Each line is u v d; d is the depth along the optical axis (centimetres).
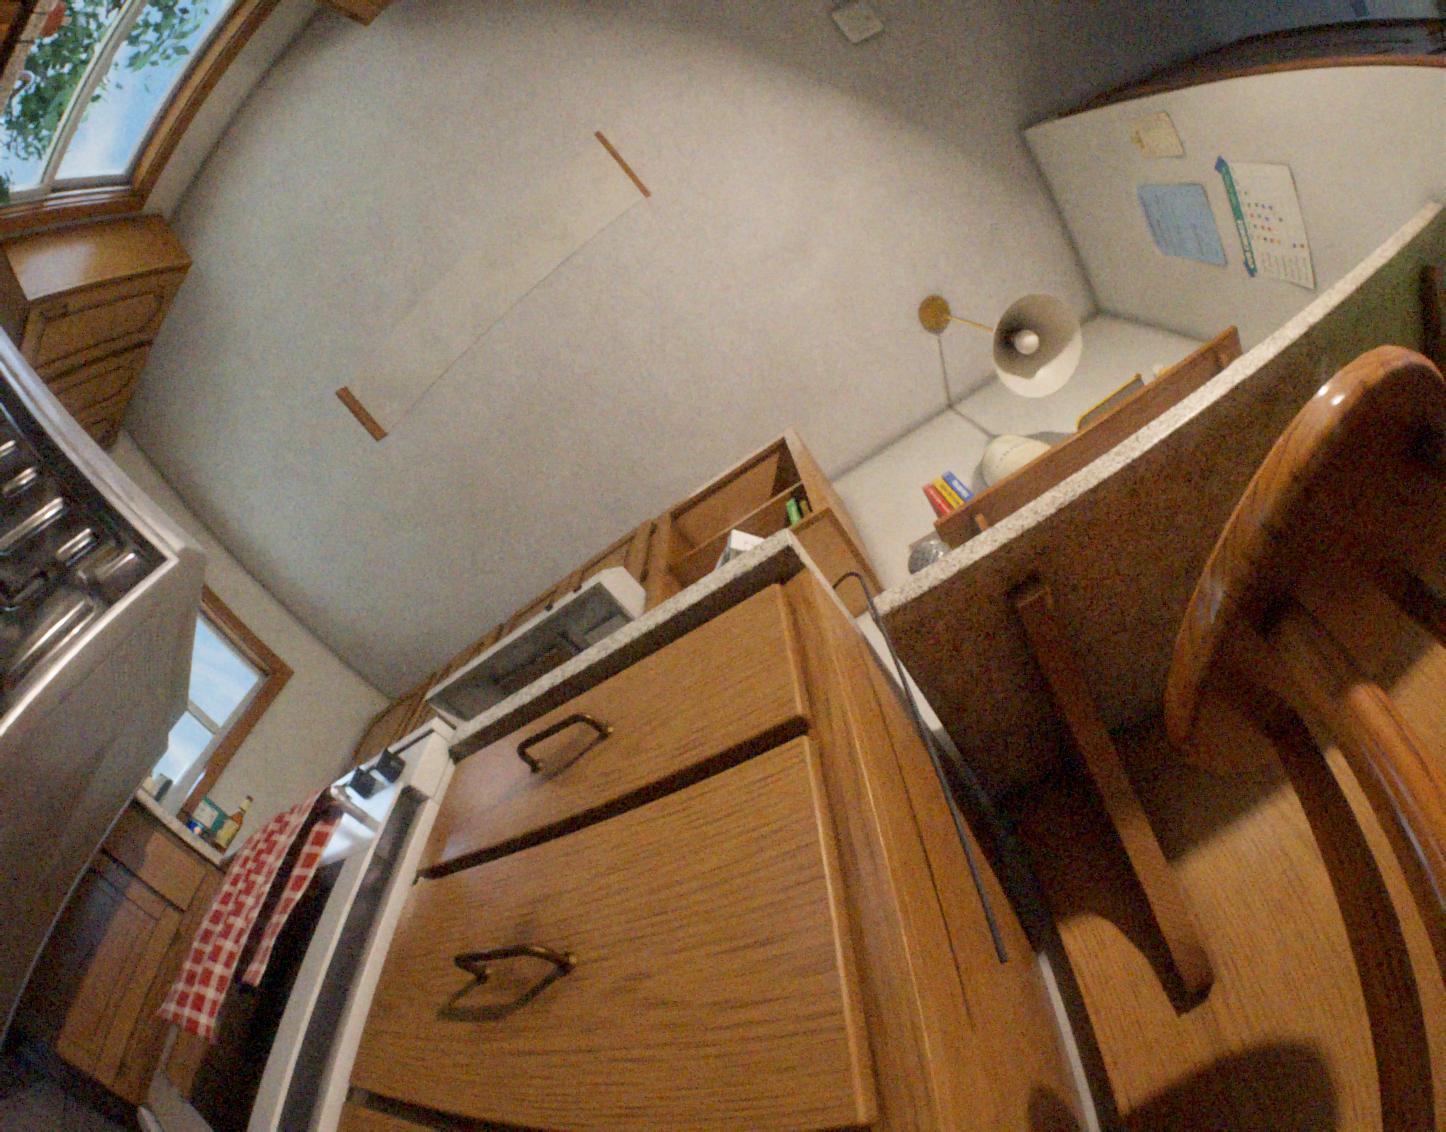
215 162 120.7
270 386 169.4
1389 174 30.9
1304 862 35.9
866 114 133.8
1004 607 55.7
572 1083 21.9
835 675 39.3
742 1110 17.1
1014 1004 32.6
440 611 225.5
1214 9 89.1
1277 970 29.9
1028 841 66.3
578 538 208.5
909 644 57.9
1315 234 56.7
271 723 189.2
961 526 109.5
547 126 133.9
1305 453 16.8
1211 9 89.5
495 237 149.7
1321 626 17.2
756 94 131.2
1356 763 12.3
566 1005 26.9
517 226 148.4
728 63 125.8
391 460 188.8
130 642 45.9
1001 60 120.0
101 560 42.8
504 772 54.3
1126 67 113.6
